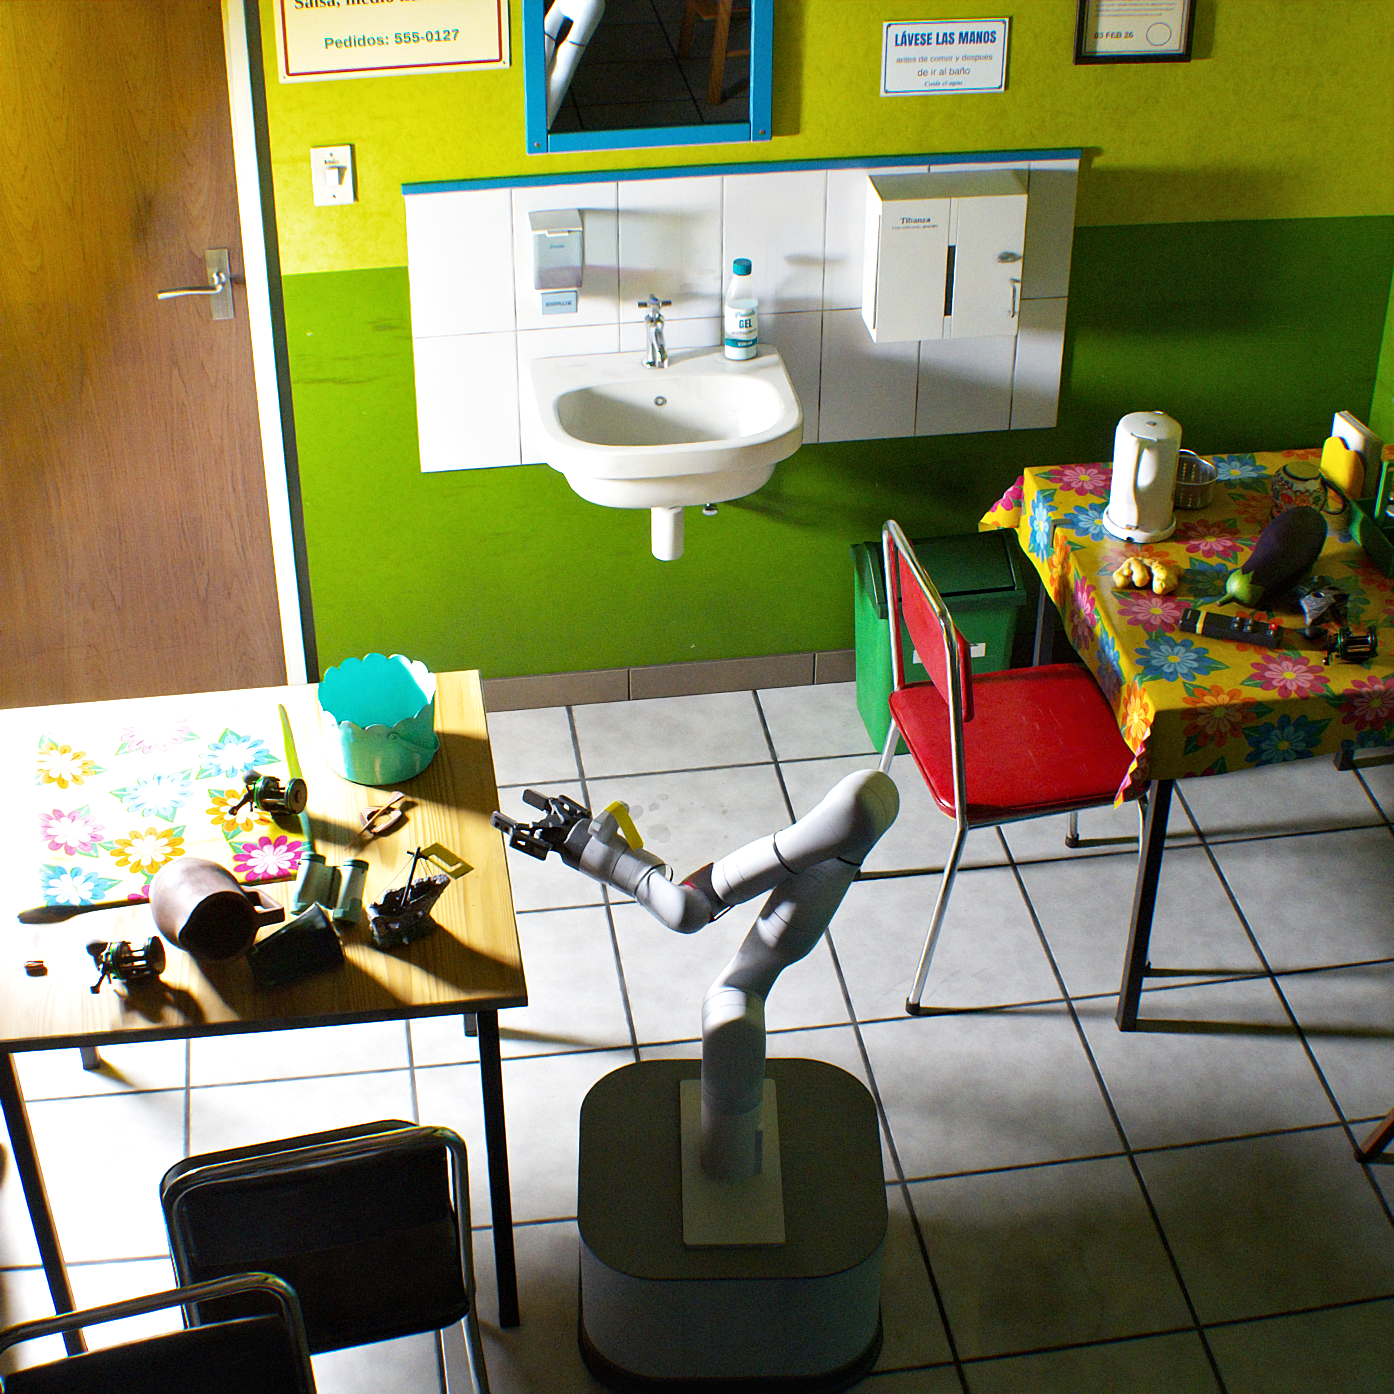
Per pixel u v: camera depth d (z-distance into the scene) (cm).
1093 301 480.9
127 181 443.7
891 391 485.2
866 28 440.4
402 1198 308.1
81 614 496.2
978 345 482.1
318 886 343.8
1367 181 474.1
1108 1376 369.3
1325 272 484.9
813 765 500.5
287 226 445.5
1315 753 397.6
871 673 496.5
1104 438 500.1
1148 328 486.4
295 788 360.5
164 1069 425.1
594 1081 424.2
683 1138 370.3
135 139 439.2
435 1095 420.9
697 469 441.1
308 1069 425.8
